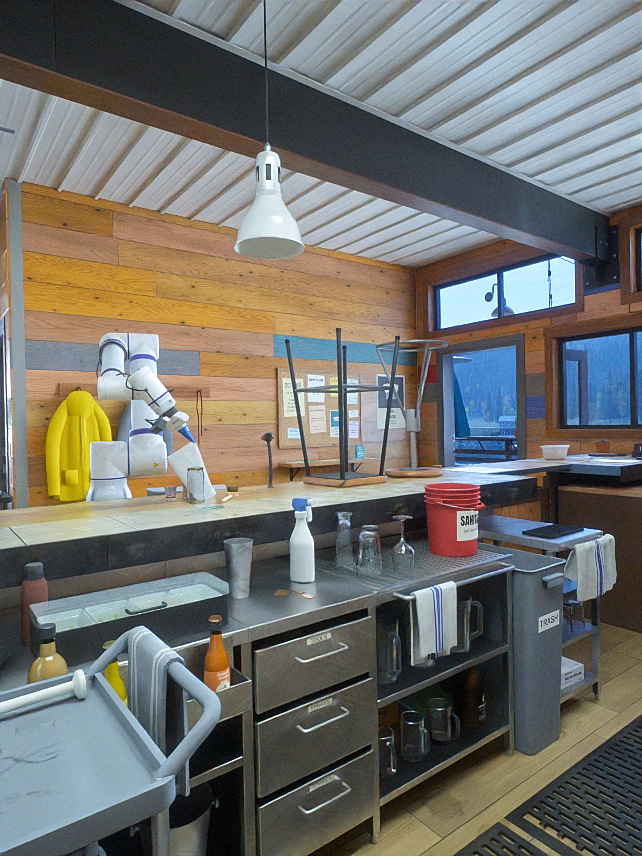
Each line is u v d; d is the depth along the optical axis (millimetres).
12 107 3115
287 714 1525
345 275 5894
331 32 2458
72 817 673
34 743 882
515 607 2205
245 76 2584
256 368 5225
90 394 4217
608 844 1721
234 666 1559
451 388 6329
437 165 3396
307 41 2486
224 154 3687
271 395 5326
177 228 4757
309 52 2588
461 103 3028
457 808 1910
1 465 5017
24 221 4050
